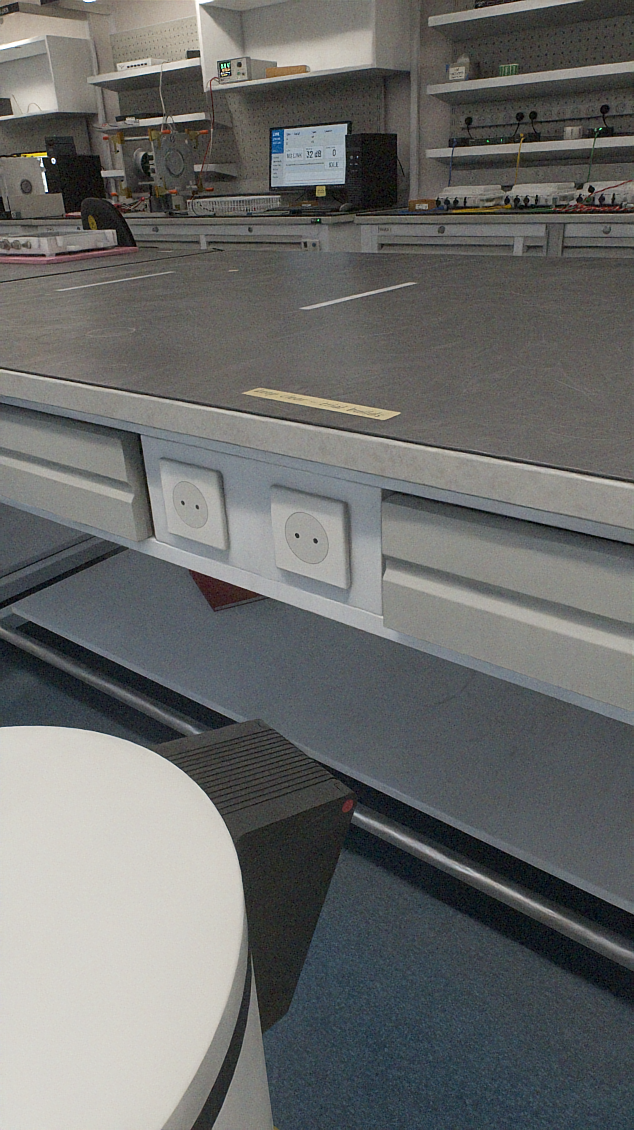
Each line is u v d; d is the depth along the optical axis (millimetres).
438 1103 949
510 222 3129
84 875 411
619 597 525
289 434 628
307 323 1018
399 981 1094
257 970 506
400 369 760
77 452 857
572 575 540
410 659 1477
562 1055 993
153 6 4828
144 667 1493
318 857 509
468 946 1138
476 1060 992
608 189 3144
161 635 1596
